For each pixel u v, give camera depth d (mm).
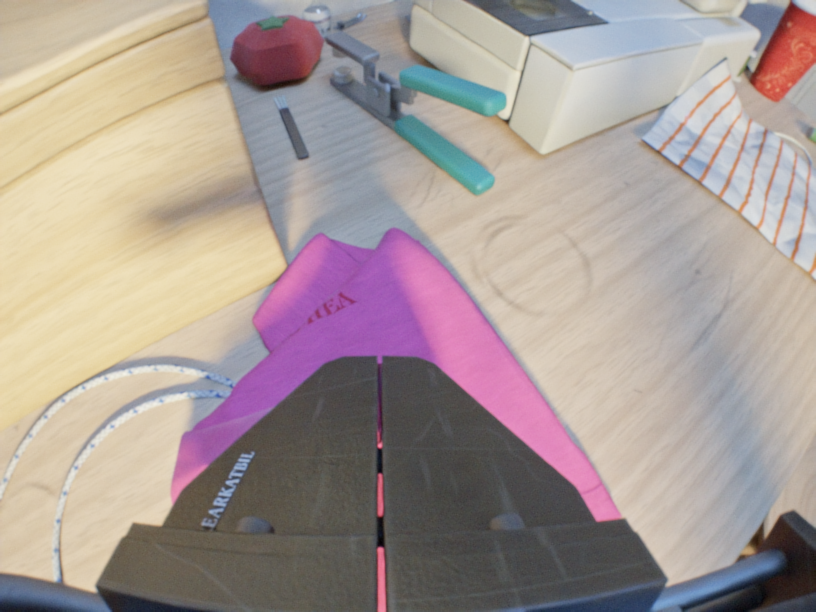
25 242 112
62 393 180
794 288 243
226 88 121
